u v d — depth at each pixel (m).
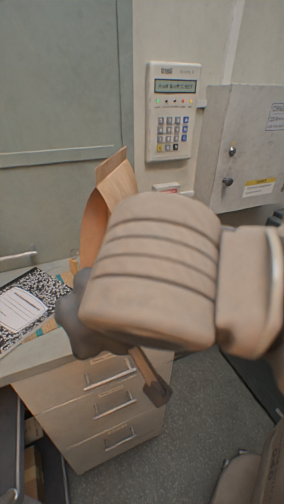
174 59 0.547
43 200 0.595
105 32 0.460
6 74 0.439
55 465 0.906
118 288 0.095
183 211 0.110
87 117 0.530
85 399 0.596
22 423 0.558
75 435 0.699
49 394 0.519
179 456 1.051
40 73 0.457
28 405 0.512
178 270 0.097
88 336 0.212
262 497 0.492
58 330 0.502
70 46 0.451
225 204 0.734
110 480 0.984
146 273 0.095
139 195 0.118
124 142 0.586
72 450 0.757
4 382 0.429
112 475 0.997
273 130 0.646
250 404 1.232
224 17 0.538
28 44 0.428
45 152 0.531
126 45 0.479
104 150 0.579
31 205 0.590
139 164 0.659
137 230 0.107
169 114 0.587
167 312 0.089
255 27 0.576
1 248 0.622
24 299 0.556
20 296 0.564
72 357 0.466
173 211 0.109
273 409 1.112
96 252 0.435
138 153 0.641
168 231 0.104
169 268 0.097
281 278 0.089
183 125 0.617
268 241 0.106
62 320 0.223
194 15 0.514
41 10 0.410
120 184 0.407
